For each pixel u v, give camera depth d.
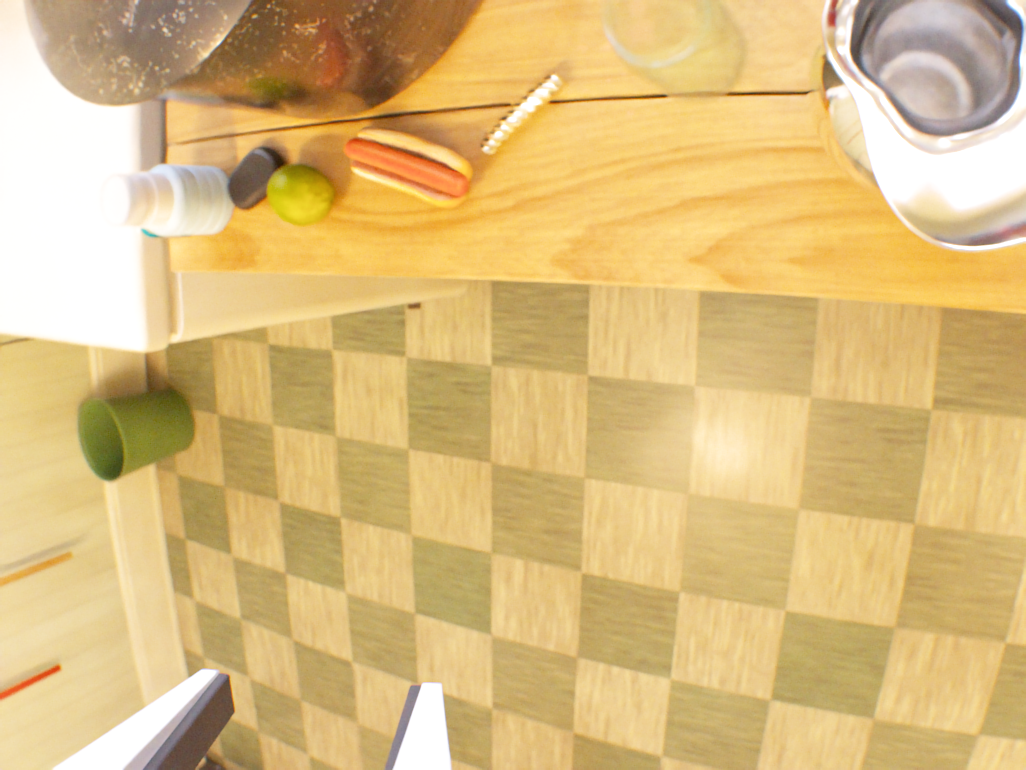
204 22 0.411
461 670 1.856
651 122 0.545
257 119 0.720
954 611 1.283
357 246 0.688
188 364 2.134
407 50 0.561
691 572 1.526
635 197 0.561
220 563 2.231
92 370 2.078
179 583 2.362
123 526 2.203
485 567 1.762
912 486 1.292
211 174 0.727
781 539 1.426
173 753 0.089
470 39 0.600
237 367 2.034
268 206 0.731
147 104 0.831
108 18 0.433
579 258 0.591
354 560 1.955
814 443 1.367
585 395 1.569
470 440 1.719
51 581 1.981
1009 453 1.199
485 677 1.825
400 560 1.880
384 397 1.811
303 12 0.449
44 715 1.944
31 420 1.906
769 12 0.490
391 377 1.791
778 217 0.515
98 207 0.868
